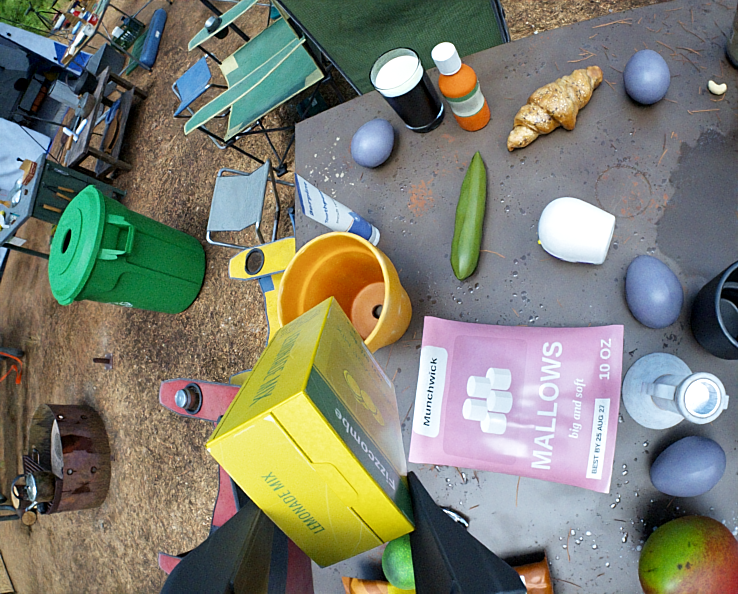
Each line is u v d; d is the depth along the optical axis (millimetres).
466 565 110
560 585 356
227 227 1606
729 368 325
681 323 361
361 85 750
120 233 1717
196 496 1925
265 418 130
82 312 2949
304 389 131
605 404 351
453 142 538
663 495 331
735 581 210
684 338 356
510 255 470
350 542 143
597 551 348
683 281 367
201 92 1935
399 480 159
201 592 93
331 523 140
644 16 431
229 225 1606
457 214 481
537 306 443
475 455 383
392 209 563
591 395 348
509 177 490
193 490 1943
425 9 575
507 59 523
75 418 2346
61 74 5427
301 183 444
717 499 300
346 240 447
